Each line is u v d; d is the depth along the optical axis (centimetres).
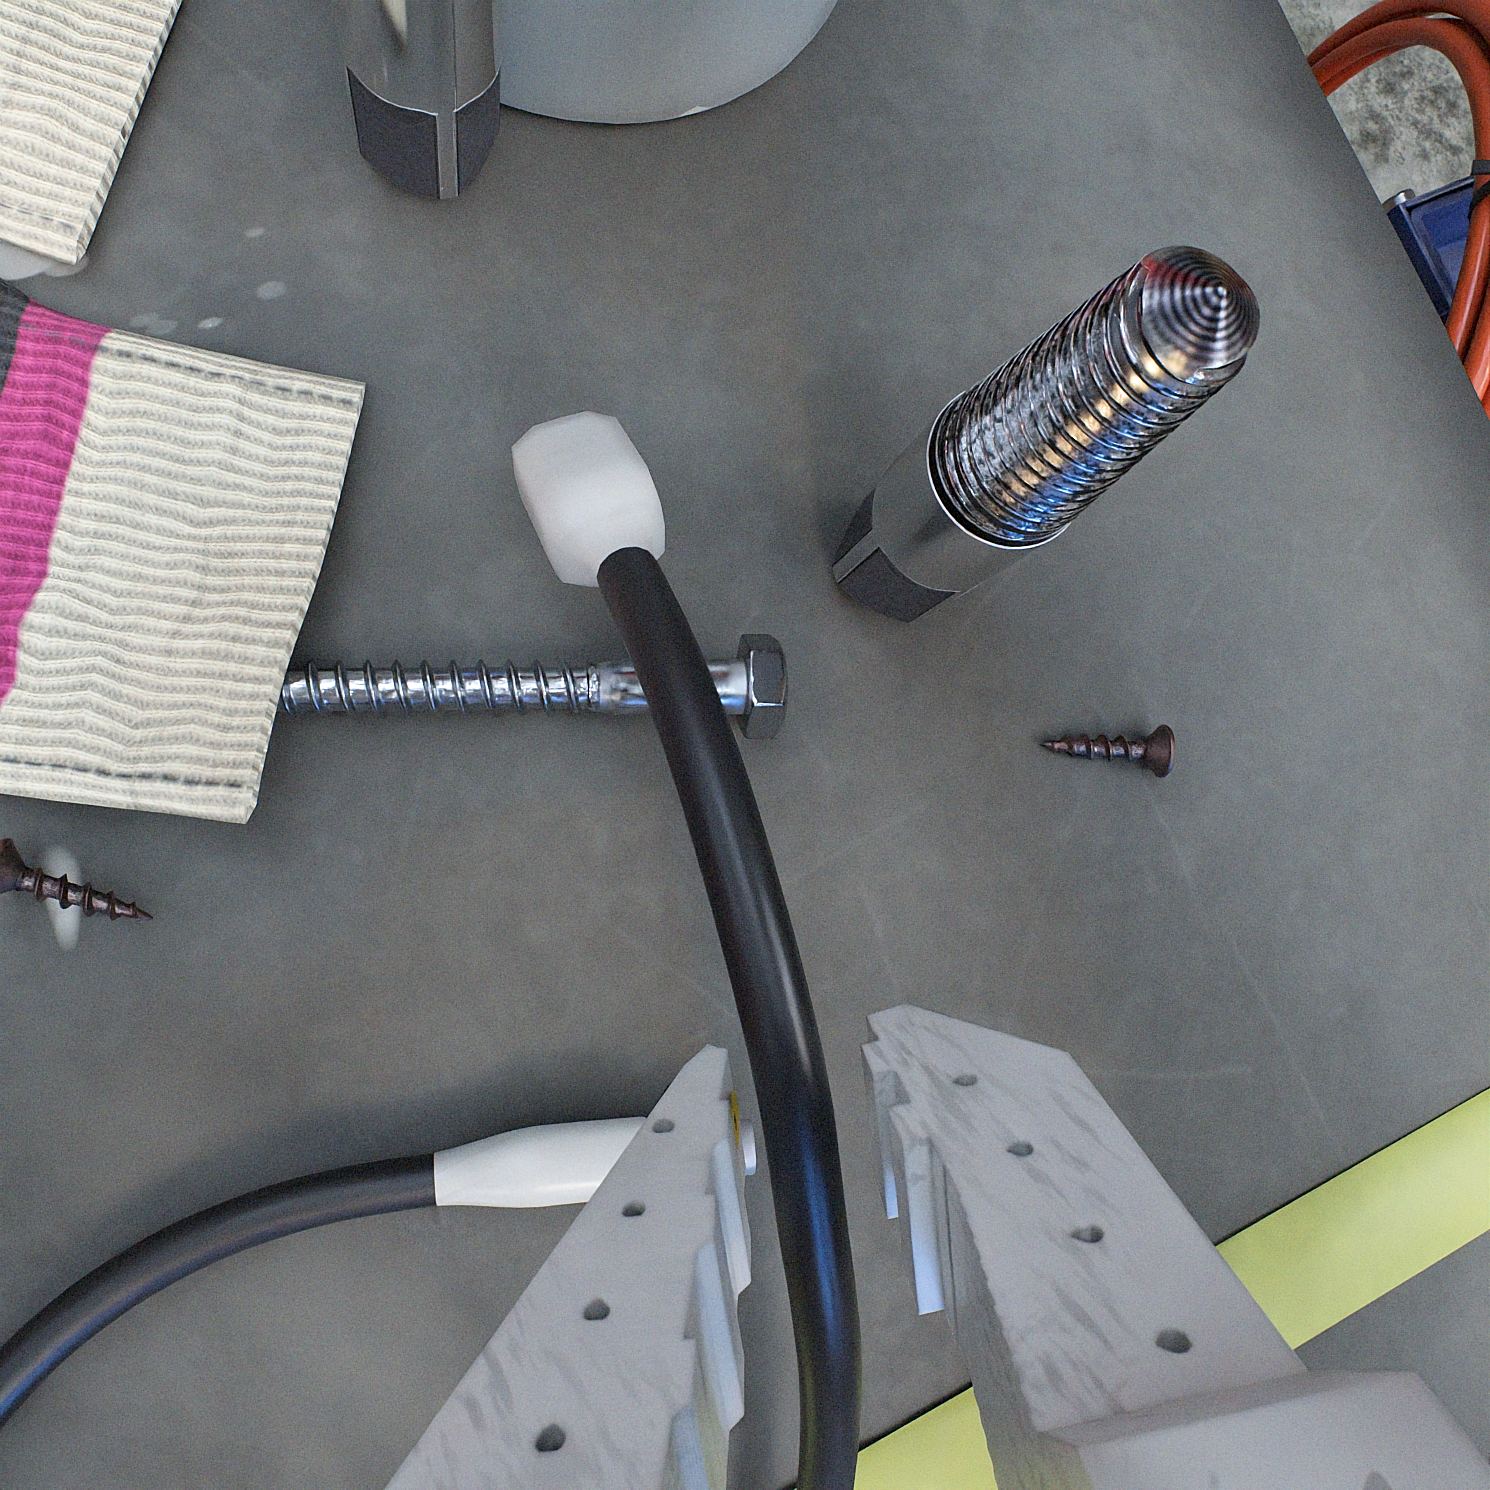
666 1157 9.6
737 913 9.7
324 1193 14.2
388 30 13.4
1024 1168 8.8
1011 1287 7.7
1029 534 13.4
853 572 16.6
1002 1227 8.2
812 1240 10.2
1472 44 33.3
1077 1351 7.1
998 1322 7.5
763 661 15.8
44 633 14.8
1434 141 119.9
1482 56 32.7
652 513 11.9
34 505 15.0
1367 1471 5.3
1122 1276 7.7
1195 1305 7.4
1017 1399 7.2
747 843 9.8
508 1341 8.0
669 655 10.4
